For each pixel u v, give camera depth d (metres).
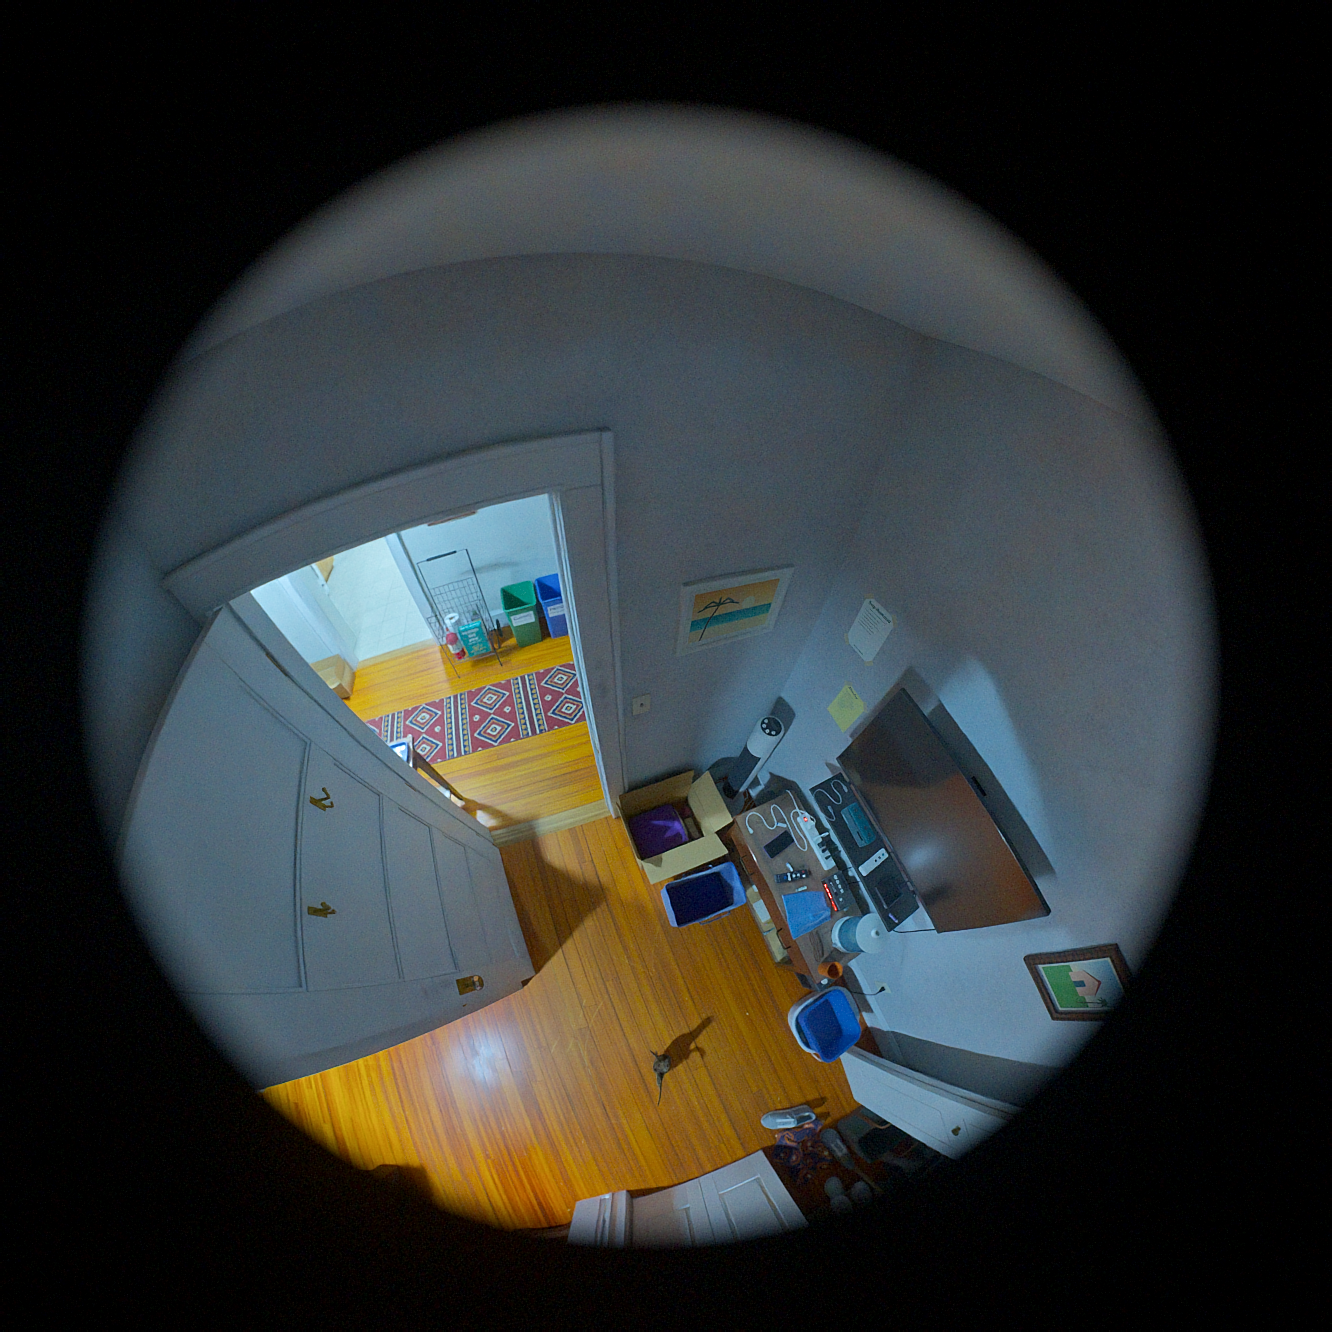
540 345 0.424
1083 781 0.480
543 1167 0.852
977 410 0.520
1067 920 0.480
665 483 0.709
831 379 0.605
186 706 0.327
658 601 0.972
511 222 0.191
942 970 0.904
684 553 0.876
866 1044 1.268
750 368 0.553
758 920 1.758
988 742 0.741
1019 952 0.607
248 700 0.497
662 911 1.855
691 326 0.465
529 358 0.435
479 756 2.433
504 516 2.491
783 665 1.531
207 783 0.339
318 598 2.495
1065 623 0.491
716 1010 1.486
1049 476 0.432
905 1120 0.693
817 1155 0.831
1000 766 0.709
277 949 0.348
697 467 0.702
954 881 0.729
